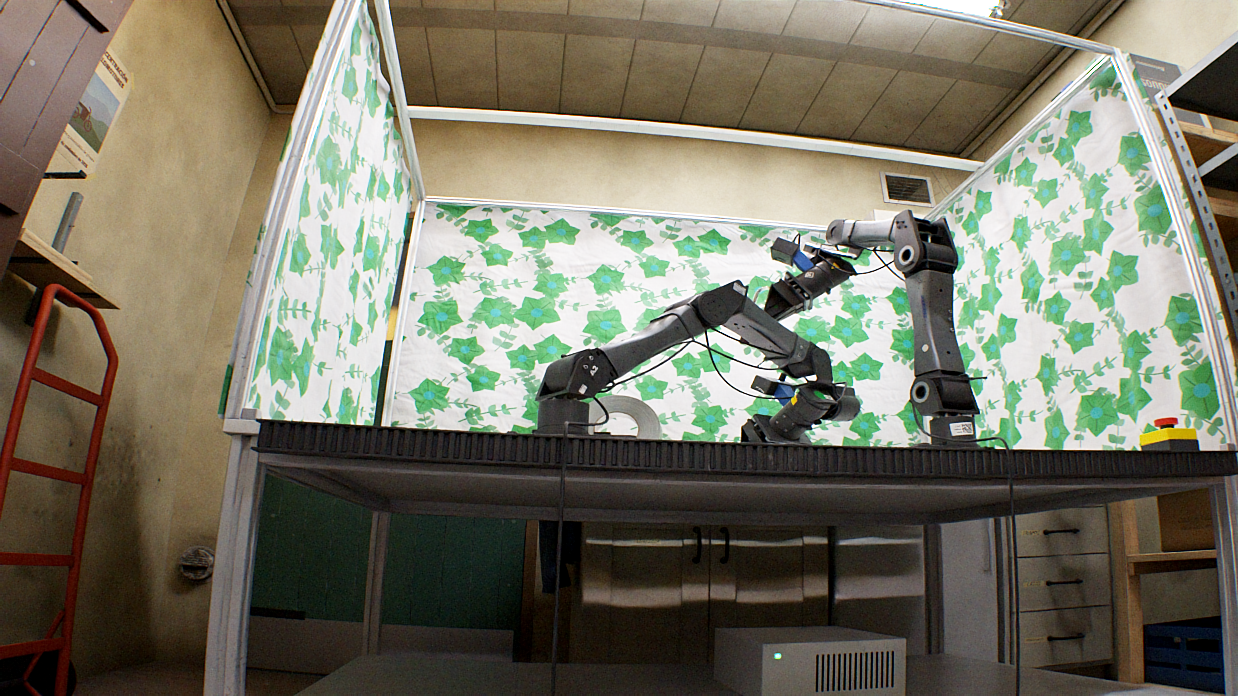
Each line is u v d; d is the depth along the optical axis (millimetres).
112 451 2060
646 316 2178
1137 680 1551
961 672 1513
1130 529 1688
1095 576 2167
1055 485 1002
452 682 1396
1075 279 1572
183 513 2469
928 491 1386
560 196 3078
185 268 2480
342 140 1352
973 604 2105
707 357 2144
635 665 1748
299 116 1081
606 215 2270
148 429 2289
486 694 1287
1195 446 1087
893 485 972
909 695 1275
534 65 2873
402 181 1992
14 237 1225
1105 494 1340
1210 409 1166
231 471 869
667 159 3202
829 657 1265
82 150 1752
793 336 1293
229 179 2754
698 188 3166
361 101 1426
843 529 2147
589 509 1896
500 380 2055
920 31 2559
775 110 3146
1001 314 1841
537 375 2068
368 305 1705
